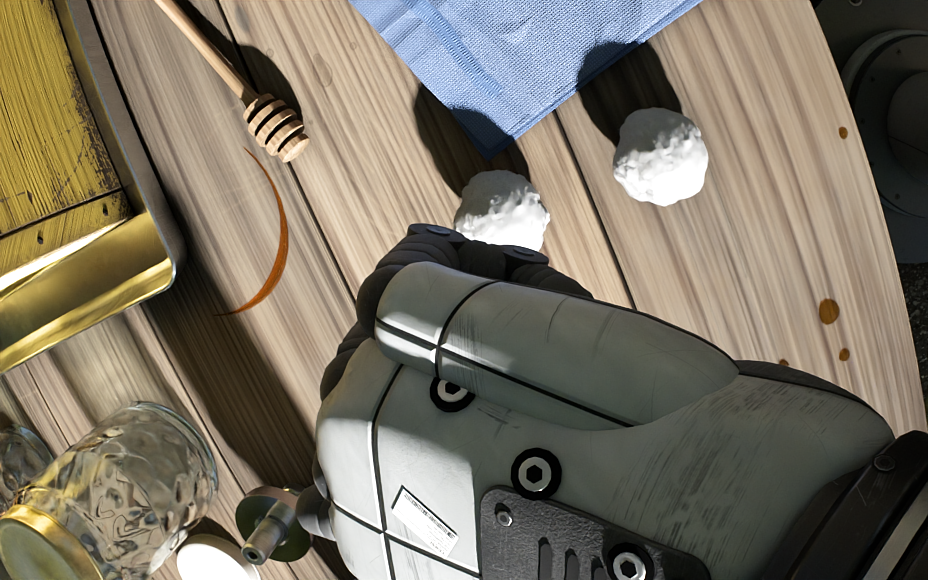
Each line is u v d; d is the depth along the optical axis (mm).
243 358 444
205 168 409
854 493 88
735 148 346
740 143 345
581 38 335
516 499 117
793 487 96
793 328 367
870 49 961
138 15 387
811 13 316
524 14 337
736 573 96
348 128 384
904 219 1078
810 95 329
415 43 352
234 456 471
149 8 384
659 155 315
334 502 149
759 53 329
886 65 928
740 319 372
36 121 361
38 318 470
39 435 515
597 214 380
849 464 95
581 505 112
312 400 442
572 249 380
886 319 354
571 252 380
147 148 413
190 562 501
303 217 405
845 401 104
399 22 350
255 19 375
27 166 348
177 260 403
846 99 326
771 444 100
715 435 104
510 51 344
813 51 322
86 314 452
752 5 322
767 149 342
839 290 356
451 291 129
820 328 364
